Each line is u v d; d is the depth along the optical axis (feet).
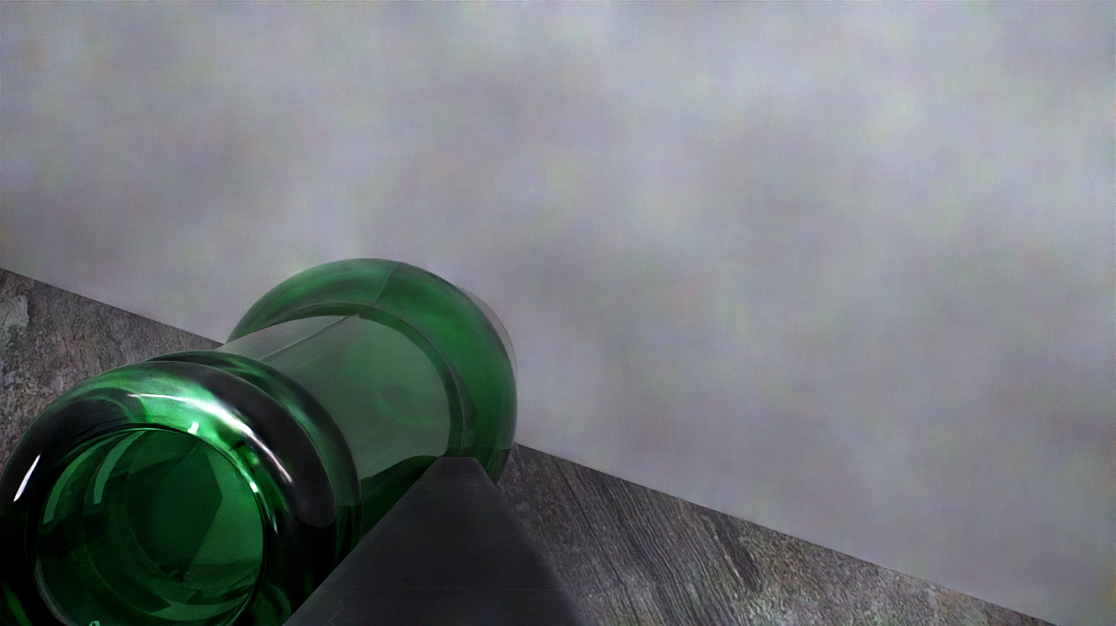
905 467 1.175
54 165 1.299
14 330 1.510
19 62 1.151
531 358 1.268
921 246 0.903
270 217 1.222
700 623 1.289
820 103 0.820
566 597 0.191
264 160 1.137
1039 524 1.172
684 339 1.129
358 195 1.128
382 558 0.220
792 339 1.065
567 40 0.859
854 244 0.929
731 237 0.977
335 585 0.198
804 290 1.000
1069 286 0.880
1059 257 0.859
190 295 1.448
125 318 1.549
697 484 1.372
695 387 1.195
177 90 1.093
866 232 0.912
